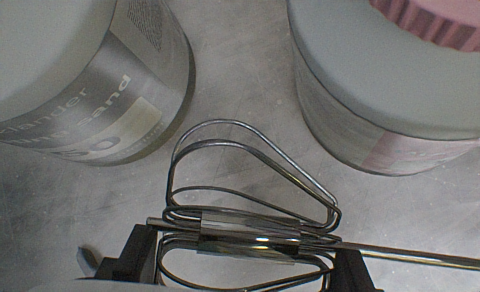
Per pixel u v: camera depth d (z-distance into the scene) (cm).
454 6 13.2
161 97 29.6
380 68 17.2
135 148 32.2
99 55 21.5
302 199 34.5
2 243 35.8
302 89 26.2
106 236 35.3
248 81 35.5
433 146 21.2
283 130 35.0
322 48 18.1
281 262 22.1
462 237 33.6
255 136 35.1
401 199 34.1
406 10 13.7
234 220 21.8
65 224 35.6
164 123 32.2
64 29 19.0
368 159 28.1
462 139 20.0
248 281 34.3
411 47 16.4
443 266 22.8
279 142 35.0
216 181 35.1
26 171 36.1
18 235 35.8
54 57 19.2
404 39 16.3
